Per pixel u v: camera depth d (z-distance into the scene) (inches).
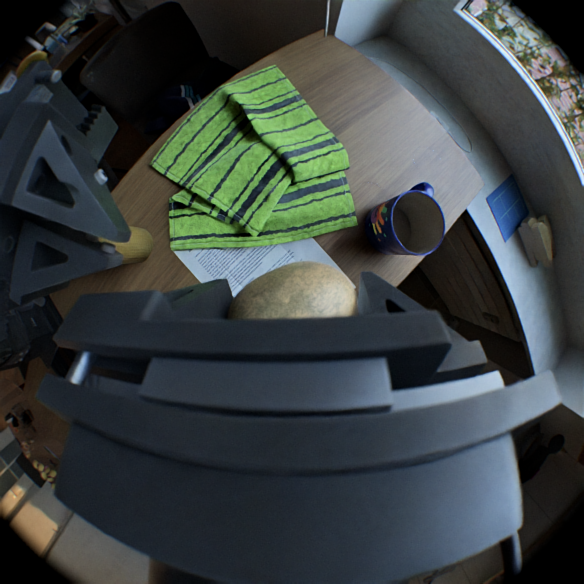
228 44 23.73
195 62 24.66
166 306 2.11
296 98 13.12
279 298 3.00
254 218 13.52
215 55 29.18
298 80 13.03
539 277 19.95
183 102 23.38
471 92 14.85
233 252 14.62
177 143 13.37
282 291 3.04
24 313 11.37
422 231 12.91
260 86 12.92
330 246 14.70
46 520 34.51
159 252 14.50
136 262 13.73
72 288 14.62
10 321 9.70
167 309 2.12
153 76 21.93
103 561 30.98
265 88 12.95
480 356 2.18
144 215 14.14
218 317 3.38
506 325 31.31
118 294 2.06
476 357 2.18
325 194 14.09
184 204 13.95
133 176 13.71
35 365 15.53
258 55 23.08
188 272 14.72
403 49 16.07
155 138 26.63
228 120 13.26
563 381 19.29
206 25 20.50
